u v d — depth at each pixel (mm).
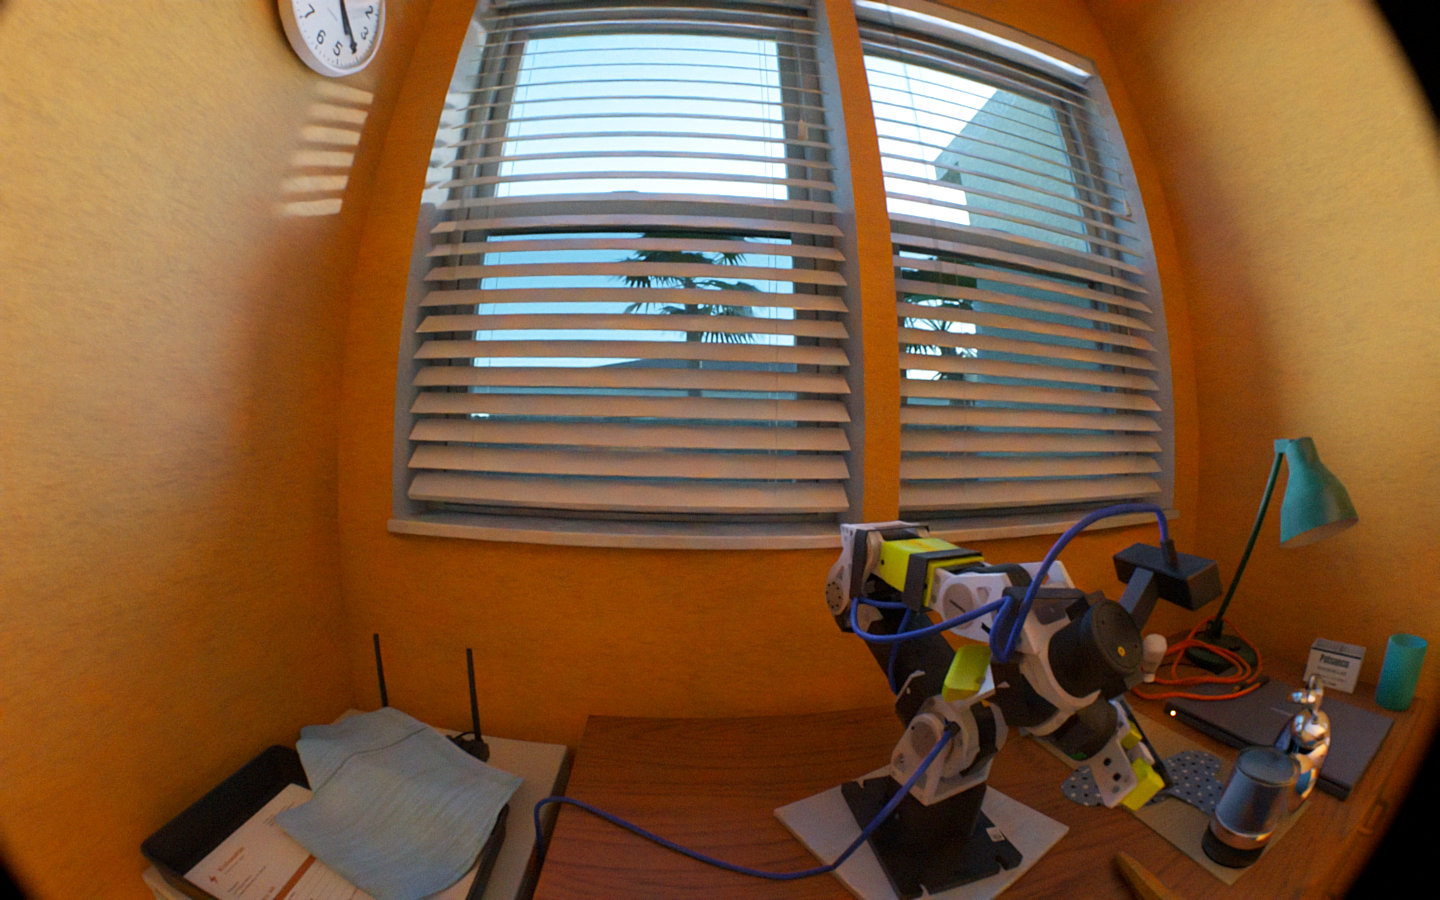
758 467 744
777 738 574
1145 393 819
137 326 295
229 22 295
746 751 545
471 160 764
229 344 437
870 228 727
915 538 467
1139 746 216
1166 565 240
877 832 351
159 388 333
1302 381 455
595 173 767
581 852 351
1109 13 733
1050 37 777
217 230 388
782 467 745
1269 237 491
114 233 245
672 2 864
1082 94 862
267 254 484
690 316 768
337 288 654
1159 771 198
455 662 674
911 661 396
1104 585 711
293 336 561
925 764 293
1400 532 215
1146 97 726
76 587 210
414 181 710
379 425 689
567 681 678
